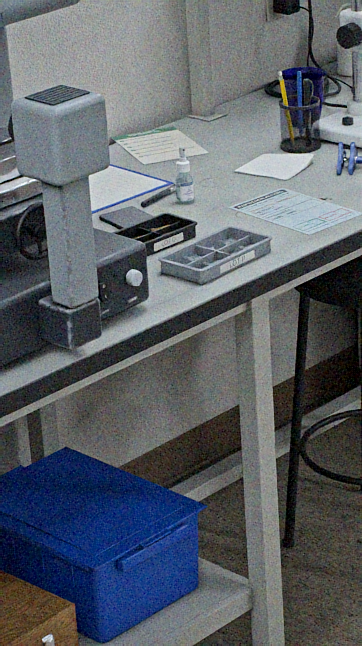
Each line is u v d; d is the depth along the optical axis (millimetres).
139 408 4301
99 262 3079
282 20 4331
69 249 2912
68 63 3895
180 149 3600
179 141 3977
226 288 3251
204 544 4167
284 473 4439
